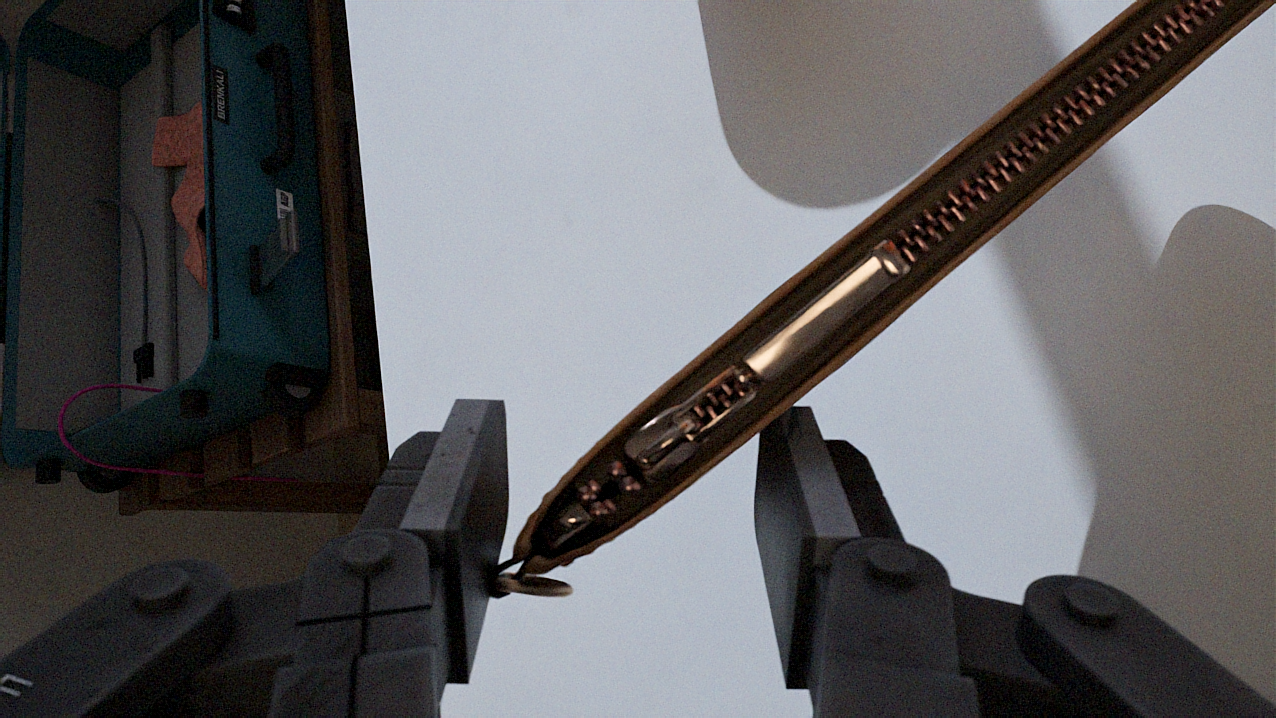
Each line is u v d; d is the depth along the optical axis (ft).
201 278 3.174
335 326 2.892
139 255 3.606
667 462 0.371
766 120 1.254
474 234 1.536
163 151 3.515
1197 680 0.266
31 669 0.257
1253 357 0.903
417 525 0.335
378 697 0.229
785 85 1.245
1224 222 0.934
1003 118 0.424
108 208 3.715
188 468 3.229
